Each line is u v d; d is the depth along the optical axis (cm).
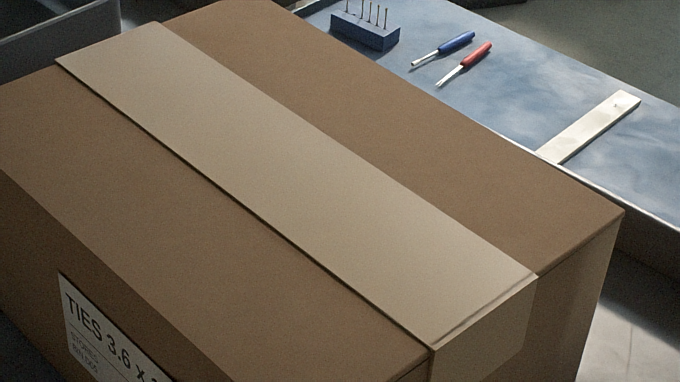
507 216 28.9
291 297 26.1
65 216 28.0
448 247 27.7
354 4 143.4
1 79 42.6
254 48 34.9
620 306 36.4
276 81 33.4
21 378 32.7
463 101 126.7
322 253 27.3
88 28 44.8
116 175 29.4
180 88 32.7
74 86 32.6
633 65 320.9
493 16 339.7
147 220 28.0
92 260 27.3
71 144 30.4
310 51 34.9
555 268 27.8
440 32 138.8
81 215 28.1
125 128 31.1
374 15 137.0
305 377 24.2
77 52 34.0
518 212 29.0
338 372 24.3
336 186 29.4
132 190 29.0
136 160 30.0
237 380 24.0
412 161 30.6
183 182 29.3
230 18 36.3
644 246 37.7
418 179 29.9
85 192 28.8
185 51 34.4
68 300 29.4
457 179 30.0
